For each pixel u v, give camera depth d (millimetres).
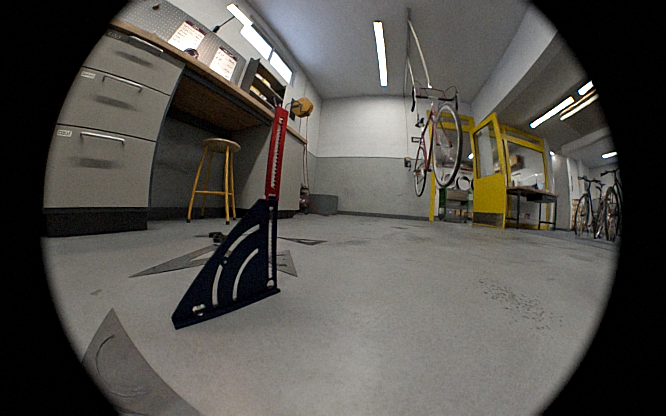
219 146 995
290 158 1606
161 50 250
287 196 1624
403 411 62
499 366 66
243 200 1383
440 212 6405
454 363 100
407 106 3112
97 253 141
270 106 1758
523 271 277
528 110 1425
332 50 2056
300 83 2639
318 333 173
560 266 202
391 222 2123
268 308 214
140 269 196
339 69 2562
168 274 226
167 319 121
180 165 1018
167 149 871
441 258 503
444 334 152
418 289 292
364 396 85
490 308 177
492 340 109
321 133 3724
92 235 193
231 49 1088
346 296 273
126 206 352
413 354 130
